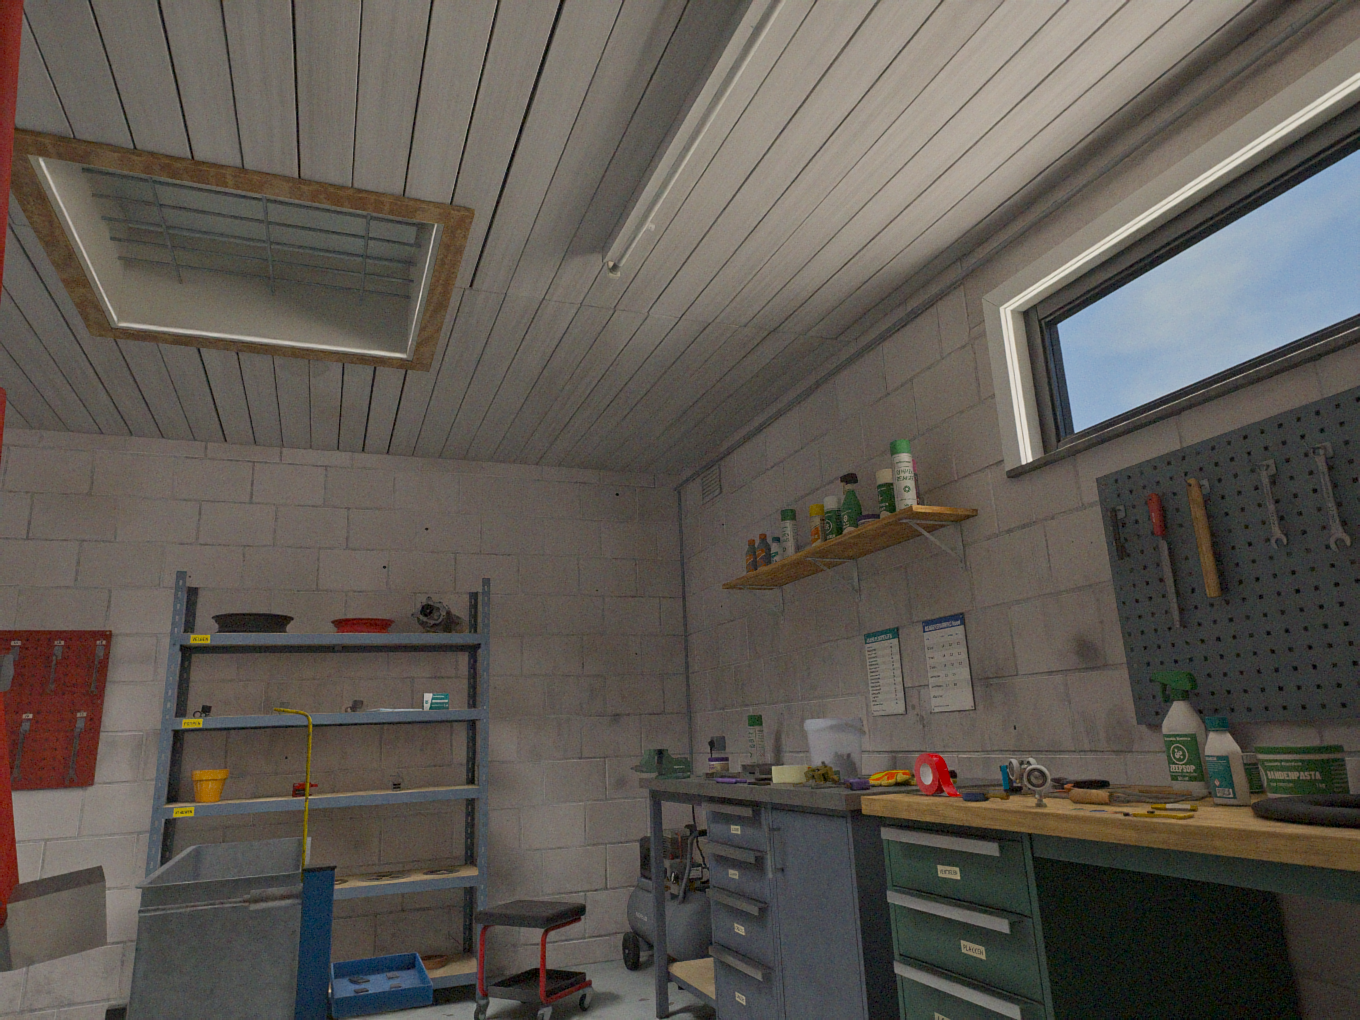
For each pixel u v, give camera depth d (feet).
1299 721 6.010
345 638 12.855
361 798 12.422
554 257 9.145
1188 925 5.720
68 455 13.355
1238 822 4.345
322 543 14.315
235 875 8.642
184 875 7.859
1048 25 6.414
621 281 9.670
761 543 12.504
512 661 14.928
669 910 12.676
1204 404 6.768
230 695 13.330
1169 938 5.643
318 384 12.043
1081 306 8.325
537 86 6.786
